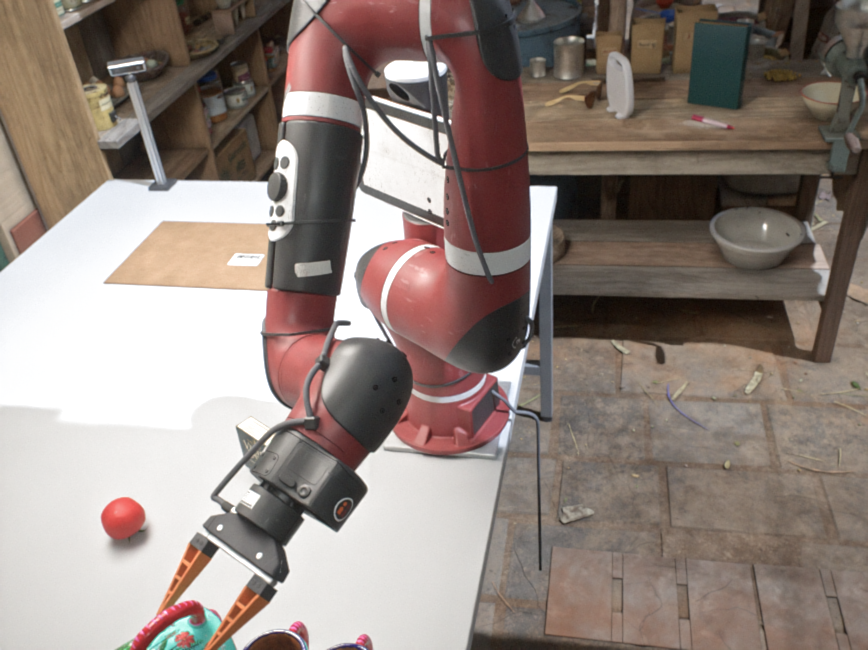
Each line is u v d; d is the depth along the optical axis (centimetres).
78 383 160.9
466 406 133.3
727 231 287.3
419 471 133.7
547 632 194.8
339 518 73.9
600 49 272.4
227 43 338.3
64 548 126.8
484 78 85.3
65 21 244.6
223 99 358.4
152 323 176.1
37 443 147.4
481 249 95.7
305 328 89.4
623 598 200.6
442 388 131.4
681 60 269.3
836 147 220.2
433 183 112.1
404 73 105.6
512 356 107.1
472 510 126.1
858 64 207.0
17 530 130.6
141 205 224.1
